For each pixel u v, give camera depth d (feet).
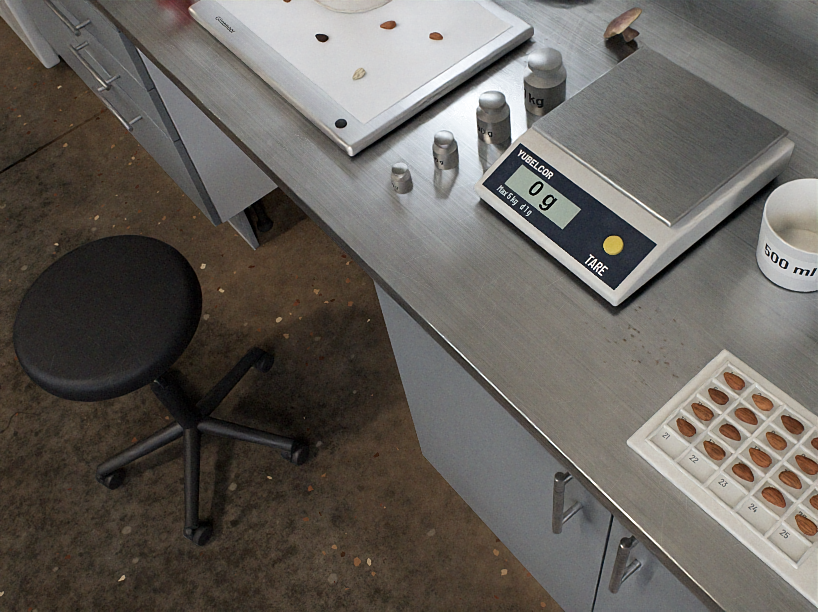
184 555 5.808
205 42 4.092
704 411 2.664
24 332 4.717
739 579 2.424
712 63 3.575
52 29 7.544
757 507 2.503
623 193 2.984
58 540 5.989
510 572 5.463
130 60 5.393
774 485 2.522
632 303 2.976
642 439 2.667
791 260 2.779
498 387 2.862
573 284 3.052
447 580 5.486
